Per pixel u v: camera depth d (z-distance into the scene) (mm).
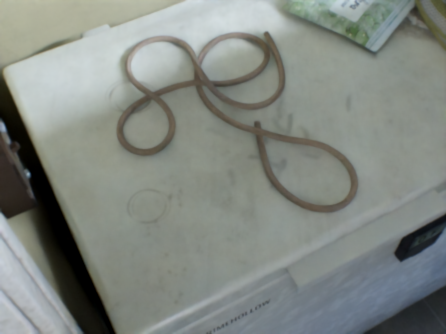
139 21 1042
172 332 768
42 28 1090
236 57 991
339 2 1023
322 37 1017
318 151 881
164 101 938
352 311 1254
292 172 860
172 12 1055
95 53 999
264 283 802
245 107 918
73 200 836
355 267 991
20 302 403
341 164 867
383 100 936
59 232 1503
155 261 782
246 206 828
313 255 804
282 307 955
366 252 810
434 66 977
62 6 1075
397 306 1482
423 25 1032
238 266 777
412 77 963
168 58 991
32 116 923
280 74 955
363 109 926
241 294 790
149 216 821
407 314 1606
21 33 1075
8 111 1204
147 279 768
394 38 1014
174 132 896
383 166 865
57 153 882
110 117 920
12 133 1258
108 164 870
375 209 826
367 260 995
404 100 936
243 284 770
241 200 834
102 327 1489
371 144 887
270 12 1053
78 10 1100
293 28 1030
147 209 827
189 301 751
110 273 773
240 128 890
